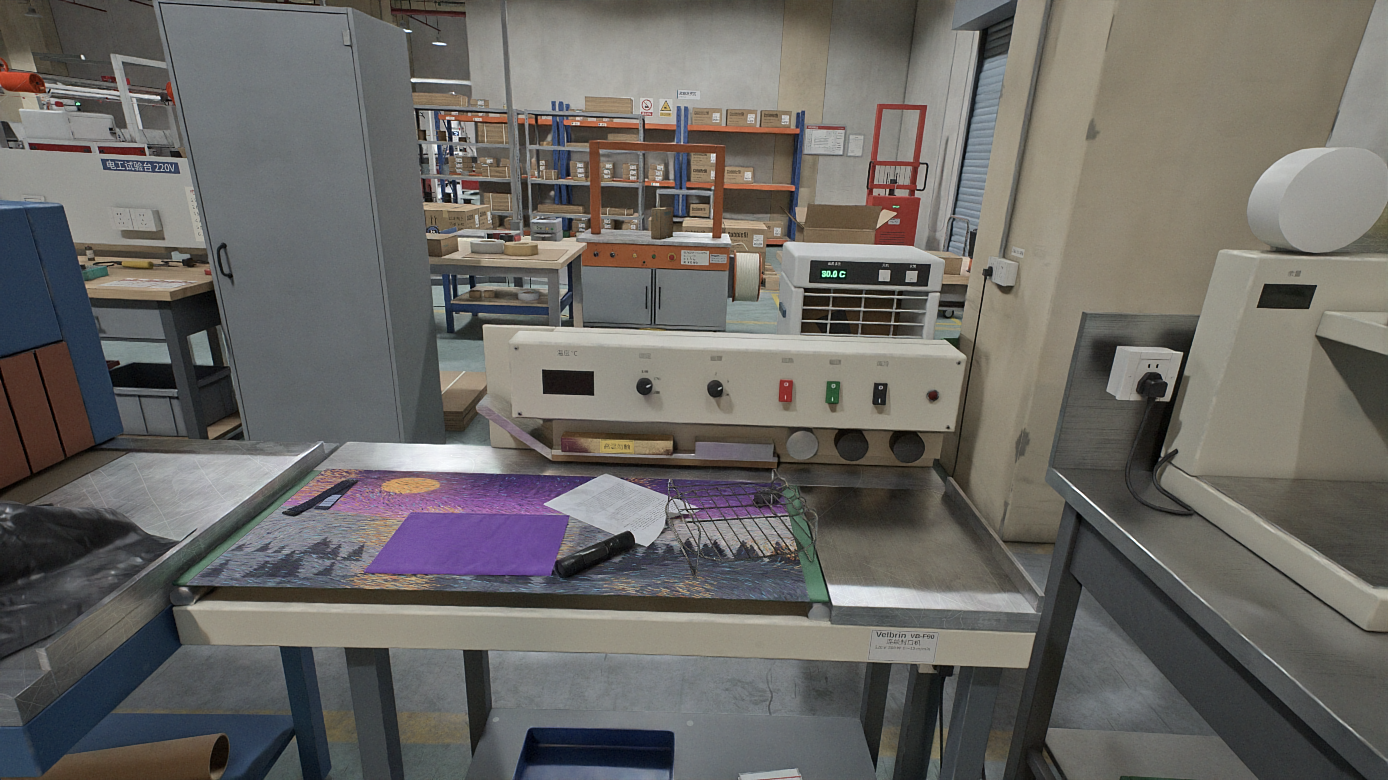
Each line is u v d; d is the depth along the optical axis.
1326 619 0.914
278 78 2.404
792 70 10.687
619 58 10.643
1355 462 1.181
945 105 9.001
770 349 1.161
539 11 10.444
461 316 5.789
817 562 0.989
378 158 2.539
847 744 1.469
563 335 1.199
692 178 10.704
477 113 10.394
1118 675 1.967
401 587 0.901
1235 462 1.183
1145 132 2.147
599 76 10.727
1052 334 2.356
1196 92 2.110
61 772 1.271
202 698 1.778
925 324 2.381
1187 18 2.047
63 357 1.192
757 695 1.836
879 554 1.017
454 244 3.306
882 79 10.724
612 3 10.403
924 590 0.936
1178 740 1.496
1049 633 1.383
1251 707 0.910
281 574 0.921
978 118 7.787
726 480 1.230
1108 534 1.147
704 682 1.874
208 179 2.514
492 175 9.273
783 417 1.197
